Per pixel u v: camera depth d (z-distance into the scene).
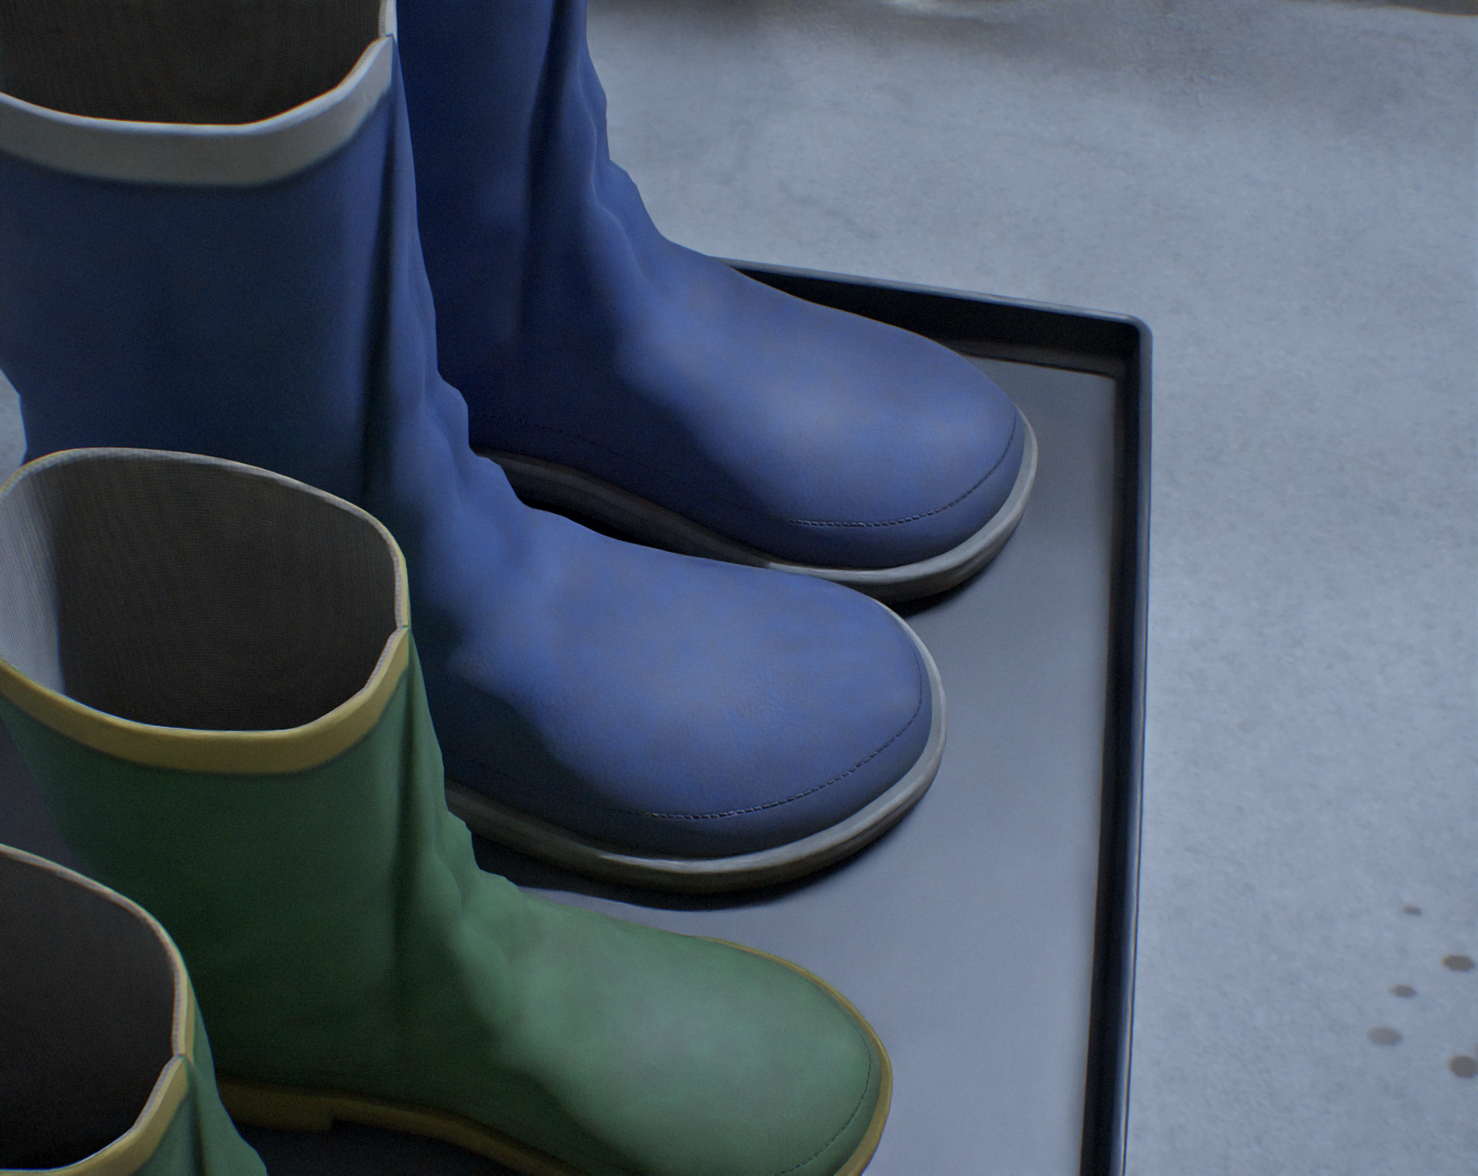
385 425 0.505
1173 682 0.661
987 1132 0.573
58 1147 0.484
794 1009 0.552
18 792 0.610
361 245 0.461
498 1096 0.532
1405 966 0.611
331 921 0.465
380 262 0.474
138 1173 0.360
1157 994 0.603
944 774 0.633
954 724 0.643
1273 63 0.822
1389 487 0.708
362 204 0.452
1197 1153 0.577
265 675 0.480
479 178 0.565
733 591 0.610
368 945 0.478
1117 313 0.708
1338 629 0.675
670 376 0.627
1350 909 0.621
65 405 0.495
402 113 0.449
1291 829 0.634
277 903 0.449
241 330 0.463
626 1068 0.533
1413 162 0.797
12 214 0.437
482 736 0.579
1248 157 0.791
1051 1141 0.573
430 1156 0.560
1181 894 0.621
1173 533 0.692
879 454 0.642
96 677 0.469
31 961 0.410
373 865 0.451
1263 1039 0.596
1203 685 0.661
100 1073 0.447
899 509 0.642
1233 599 0.679
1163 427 0.716
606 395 0.631
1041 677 0.654
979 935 0.606
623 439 0.642
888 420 0.646
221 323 0.460
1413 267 0.766
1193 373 0.730
